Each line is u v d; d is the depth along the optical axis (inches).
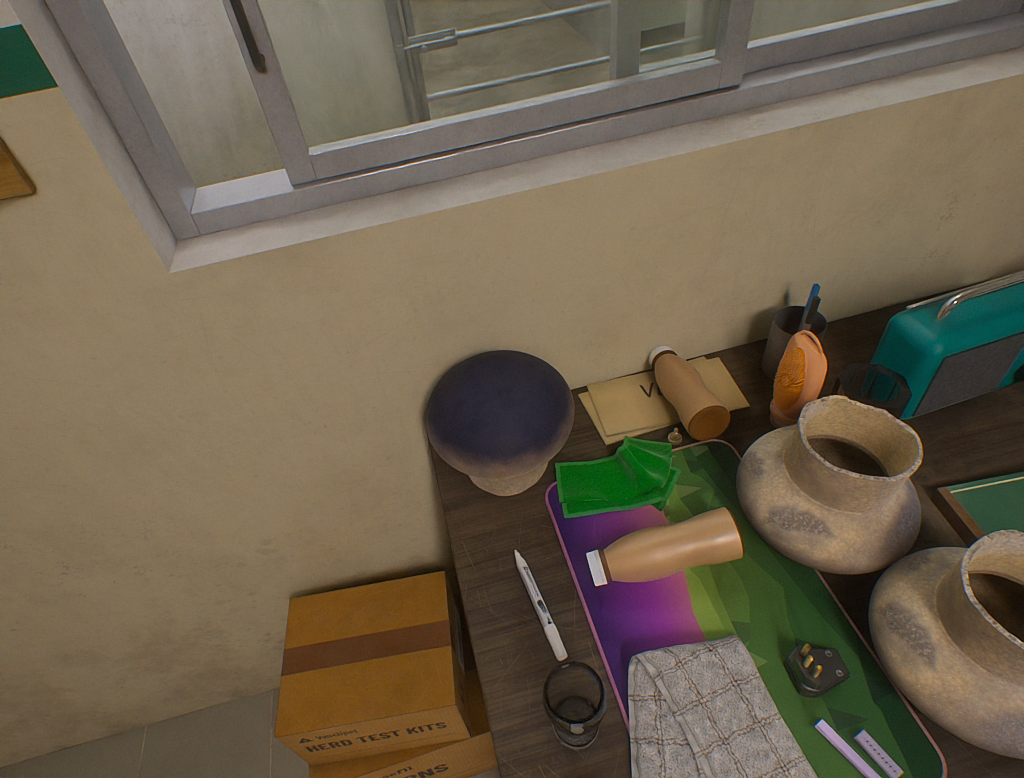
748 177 31.09
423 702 39.11
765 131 29.79
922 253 37.85
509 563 30.76
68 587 40.57
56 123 22.50
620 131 30.73
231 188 29.90
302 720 39.25
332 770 43.47
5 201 23.87
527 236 30.41
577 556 30.42
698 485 32.41
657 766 23.38
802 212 33.44
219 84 93.32
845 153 31.47
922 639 22.53
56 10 22.46
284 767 52.66
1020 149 34.02
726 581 28.61
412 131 28.70
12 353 28.27
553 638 27.36
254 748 54.01
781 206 32.83
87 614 43.05
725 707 23.85
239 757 53.65
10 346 28.02
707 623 27.38
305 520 41.55
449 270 30.70
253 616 48.21
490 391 30.00
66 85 22.34
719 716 23.67
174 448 34.47
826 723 23.77
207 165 100.80
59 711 51.25
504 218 29.43
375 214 28.81
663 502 31.31
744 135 29.77
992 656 20.59
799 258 35.71
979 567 23.45
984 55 32.67
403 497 42.33
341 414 35.67
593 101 29.69
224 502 38.46
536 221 29.95
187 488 36.86
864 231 35.46
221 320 29.63
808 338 30.87
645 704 24.70
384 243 28.86
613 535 30.99
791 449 26.93
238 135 98.80
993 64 31.79
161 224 27.94
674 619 27.69
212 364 31.23
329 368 33.16
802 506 26.47
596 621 28.06
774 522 26.93
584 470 33.79
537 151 30.42
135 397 31.51
